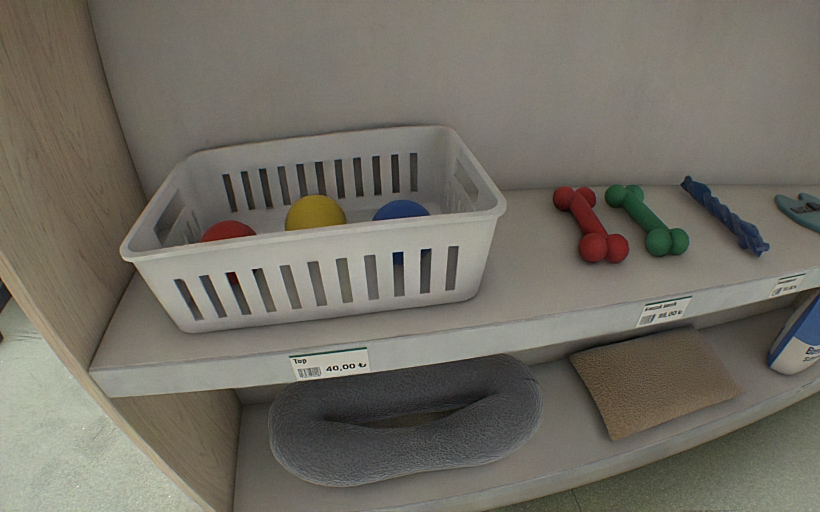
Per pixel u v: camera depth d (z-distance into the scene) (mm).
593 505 699
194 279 296
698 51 450
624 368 736
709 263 429
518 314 366
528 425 608
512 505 709
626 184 576
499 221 485
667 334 804
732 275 412
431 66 424
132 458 741
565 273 411
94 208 339
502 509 704
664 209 524
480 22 400
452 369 668
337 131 453
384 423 680
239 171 438
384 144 456
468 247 328
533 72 446
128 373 310
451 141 436
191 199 409
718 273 415
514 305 375
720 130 538
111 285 363
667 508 678
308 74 404
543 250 441
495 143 500
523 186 548
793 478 682
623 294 386
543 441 688
